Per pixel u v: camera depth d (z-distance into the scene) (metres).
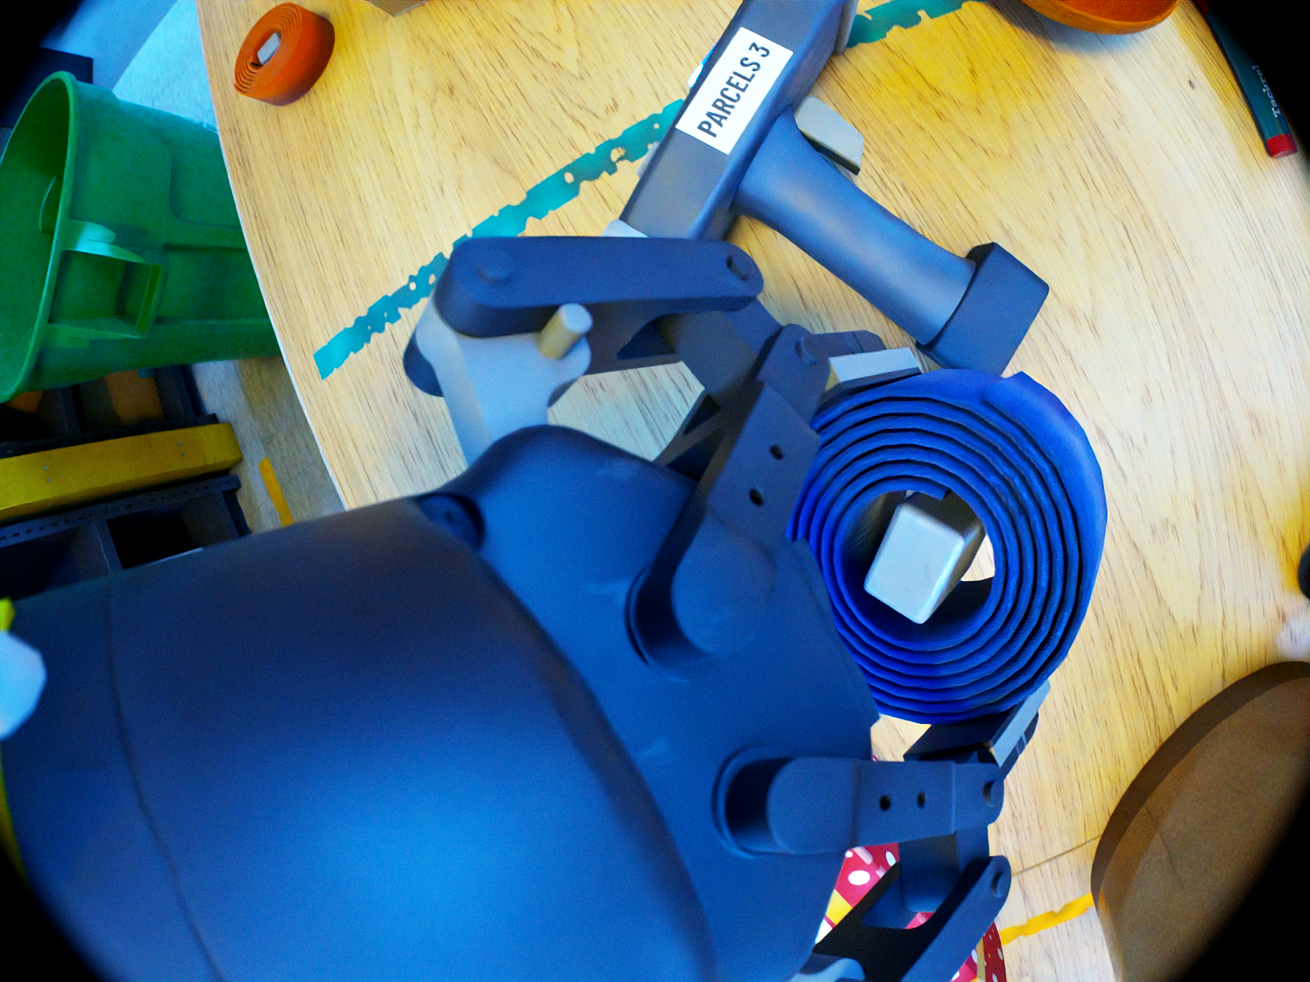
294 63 0.325
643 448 0.326
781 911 0.070
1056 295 0.255
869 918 0.098
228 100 0.382
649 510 0.084
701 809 0.071
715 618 0.072
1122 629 0.264
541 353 0.092
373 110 0.344
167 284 0.914
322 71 0.350
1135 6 0.187
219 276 1.027
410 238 0.347
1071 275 0.251
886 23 0.254
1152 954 0.169
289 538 0.052
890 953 0.082
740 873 0.070
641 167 0.235
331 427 0.384
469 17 0.316
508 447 0.078
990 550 0.282
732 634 0.072
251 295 1.137
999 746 0.107
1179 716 0.256
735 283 0.110
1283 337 0.211
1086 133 0.233
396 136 0.341
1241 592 0.237
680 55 0.288
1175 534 0.249
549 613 0.071
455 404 0.089
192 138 0.901
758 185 0.241
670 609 0.070
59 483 1.009
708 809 0.071
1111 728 0.271
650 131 0.299
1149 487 0.252
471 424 0.086
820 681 0.088
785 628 0.088
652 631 0.073
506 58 0.314
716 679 0.079
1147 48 0.208
